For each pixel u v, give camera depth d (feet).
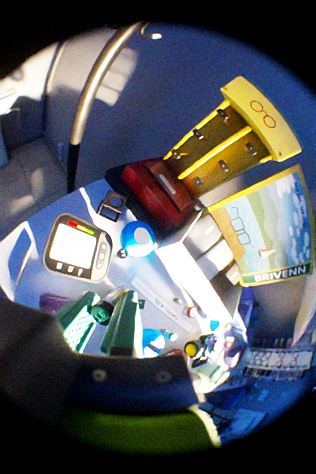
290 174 0.396
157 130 1.146
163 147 1.272
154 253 1.131
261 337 2.237
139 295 0.942
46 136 2.559
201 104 0.683
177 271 0.965
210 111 0.697
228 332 1.560
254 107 0.241
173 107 0.843
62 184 3.149
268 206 0.638
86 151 2.071
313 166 0.320
